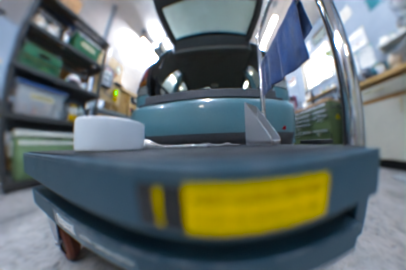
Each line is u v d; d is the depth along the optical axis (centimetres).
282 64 29.7
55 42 37.4
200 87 221.1
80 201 6.6
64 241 11.1
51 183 6.8
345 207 6.0
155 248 8.9
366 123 66.6
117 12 116.4
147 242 9.4
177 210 6.3
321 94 169.0
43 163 7.0
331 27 10.8
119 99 159.4
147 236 10.3
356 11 64.6
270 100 67.1
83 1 70.4
